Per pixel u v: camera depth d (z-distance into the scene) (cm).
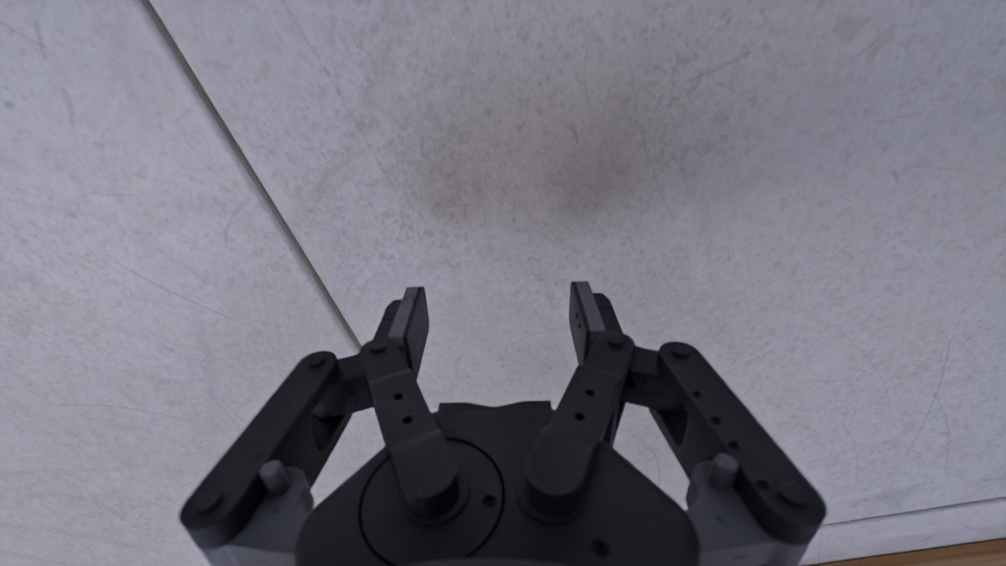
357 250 24.4
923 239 23.3
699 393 11.5
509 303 25.9
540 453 9.3
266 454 10.6
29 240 24.5
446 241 24.0
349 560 8.4
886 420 30.2
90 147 21.8
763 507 9.0
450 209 23.0
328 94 20.3
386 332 15.6
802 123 20.5
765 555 9.2
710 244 23.7
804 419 30.3
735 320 26.2
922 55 18.9
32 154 22.0
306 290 25.8
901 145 20.9
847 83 19.5
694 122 20.5
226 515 9.3
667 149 21.2
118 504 37.3
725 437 10.4
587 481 9.4
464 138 21.1
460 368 28.6
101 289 26.1
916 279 24.5
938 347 26.9
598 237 23.6
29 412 31.7
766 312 25.9
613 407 11.3
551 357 28.0
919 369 27.8
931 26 18.4
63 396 30.8
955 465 32.4
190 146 21.6
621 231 23.4
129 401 30.9
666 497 9.3
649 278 24.9
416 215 23.2
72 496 36.8
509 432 10.9
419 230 23.7
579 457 9.2
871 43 18.7
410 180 22.3
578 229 23.4
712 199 22.4
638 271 24.7
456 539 8.7
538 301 25.8
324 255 24.6
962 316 25.7
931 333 26.4
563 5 18.3
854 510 35.4
